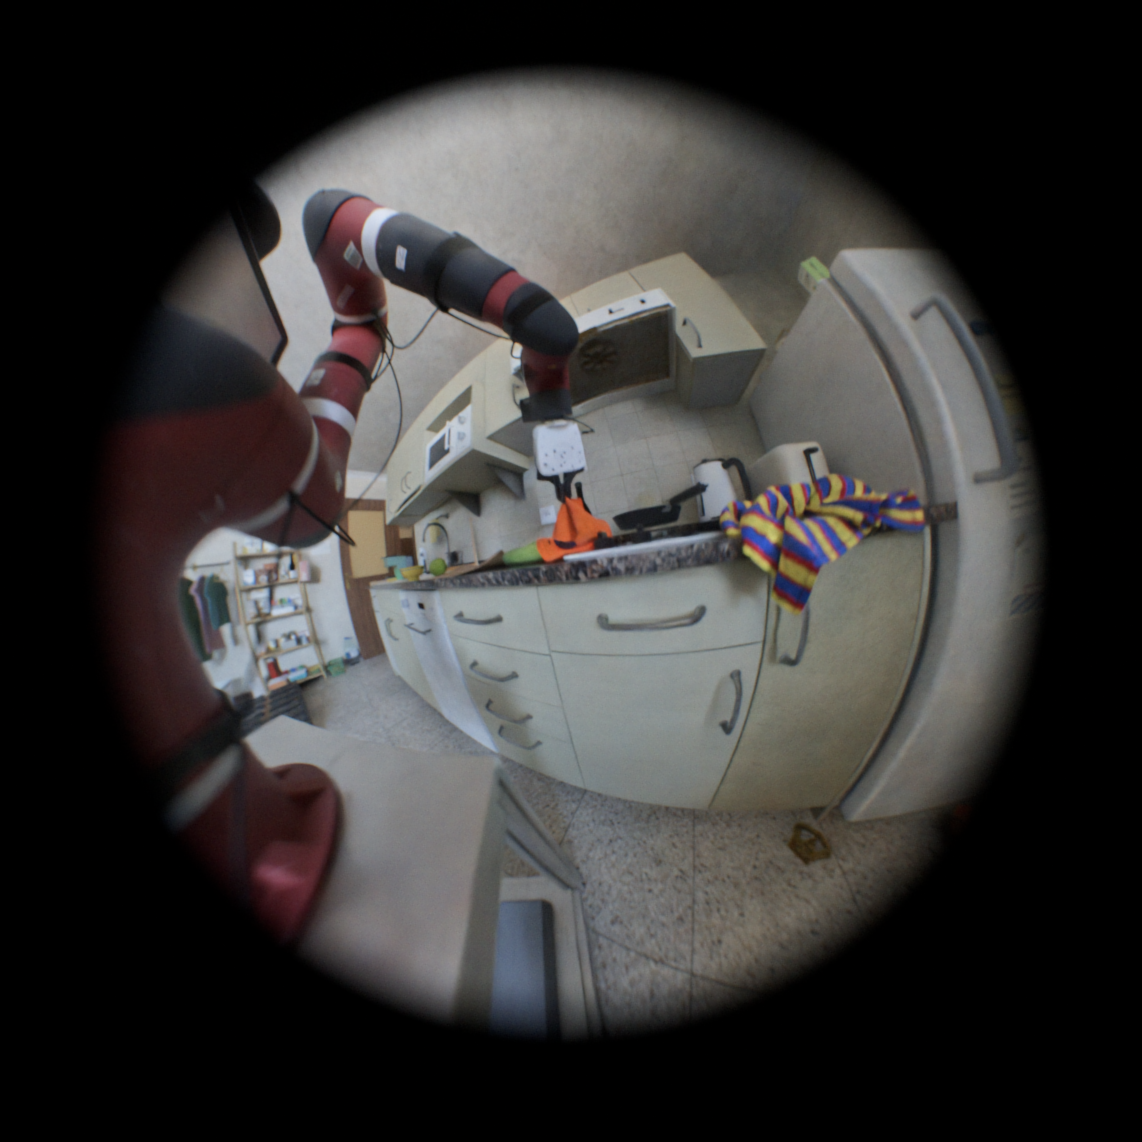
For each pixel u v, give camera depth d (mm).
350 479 1604
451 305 117
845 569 127
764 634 206
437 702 754
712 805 210
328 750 73
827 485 138
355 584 1558
